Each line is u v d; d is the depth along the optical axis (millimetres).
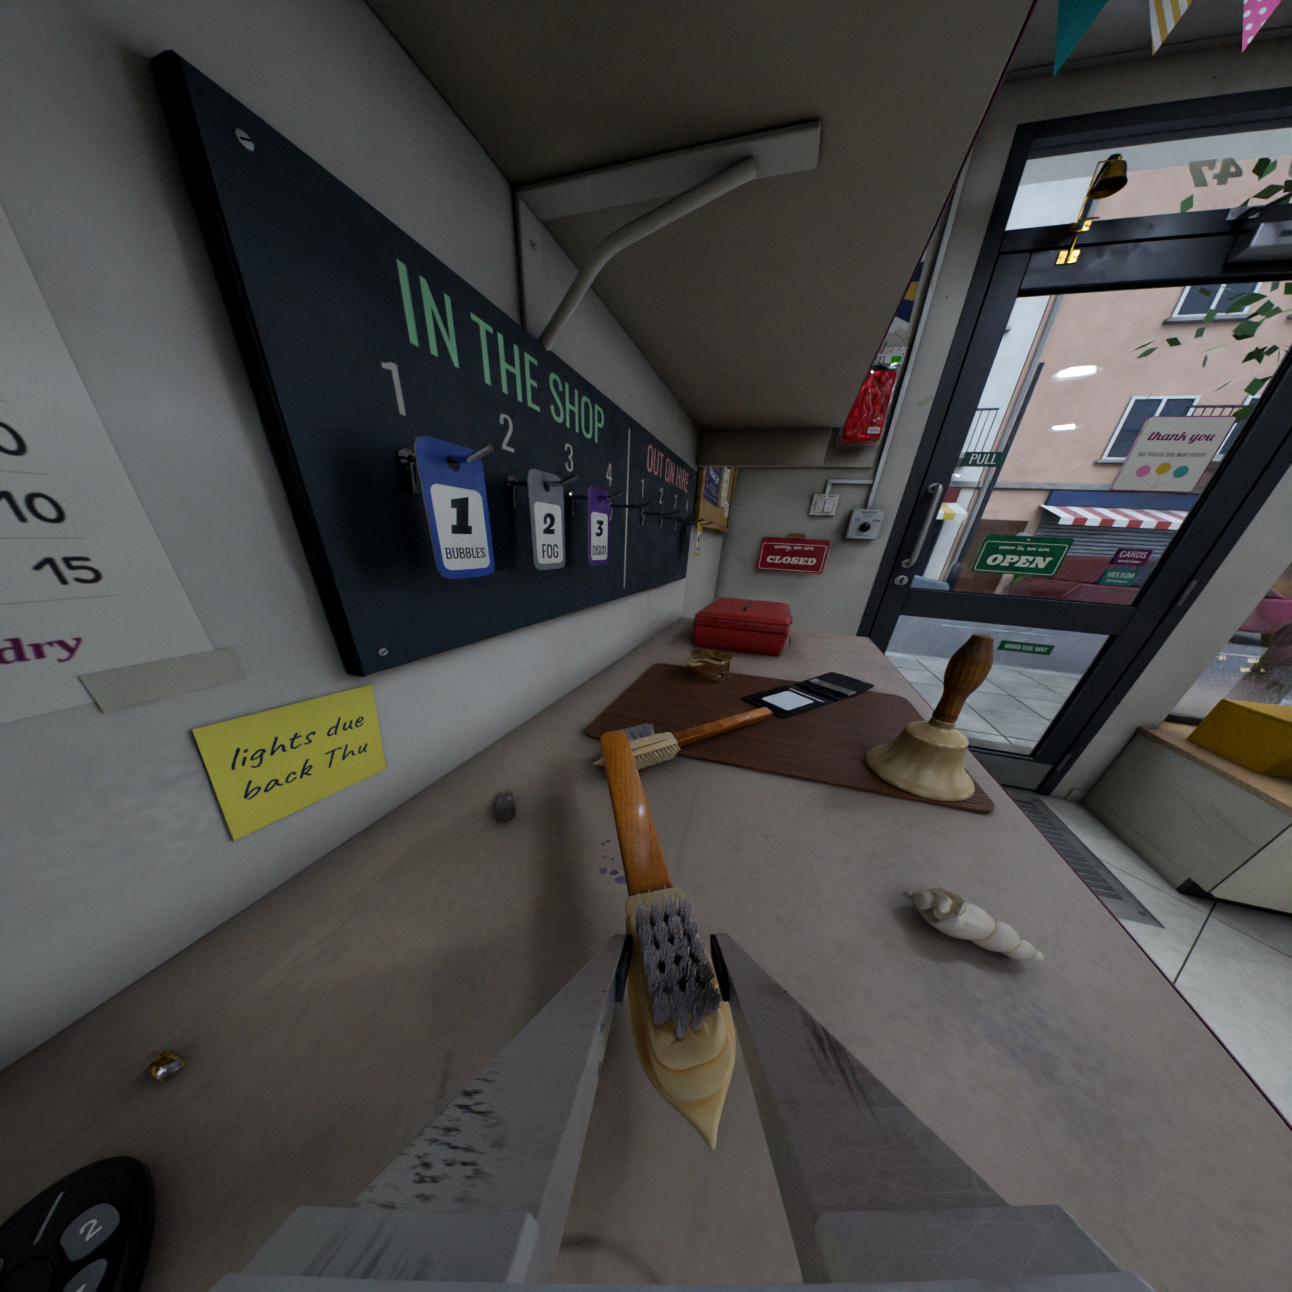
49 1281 82
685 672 547
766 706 439
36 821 121
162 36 107
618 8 147
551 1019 84
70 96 97
